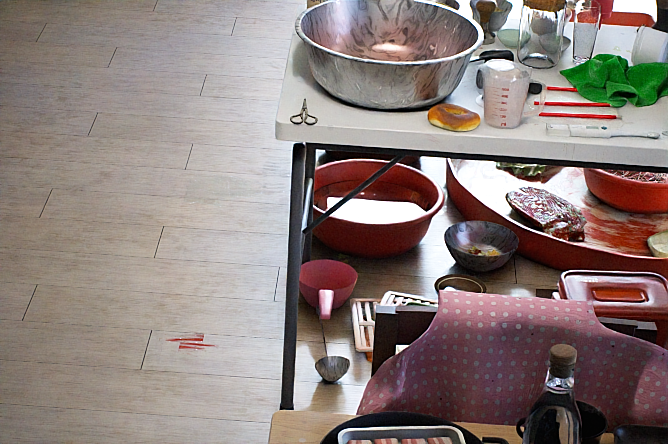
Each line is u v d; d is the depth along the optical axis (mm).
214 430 3753
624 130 3462
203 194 4777
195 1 6150
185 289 4298
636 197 4736
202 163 4955
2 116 5173
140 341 4066
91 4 6067
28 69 5509
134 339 4073
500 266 4445
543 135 3451
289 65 3712
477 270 4458
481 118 3511
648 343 2546
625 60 3685
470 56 3532
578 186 4941
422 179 4644
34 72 5490
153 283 4317
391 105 3488
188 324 4147
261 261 4449
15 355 3982
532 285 4411
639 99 3628
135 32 5848
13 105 5250
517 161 3497
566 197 4872
